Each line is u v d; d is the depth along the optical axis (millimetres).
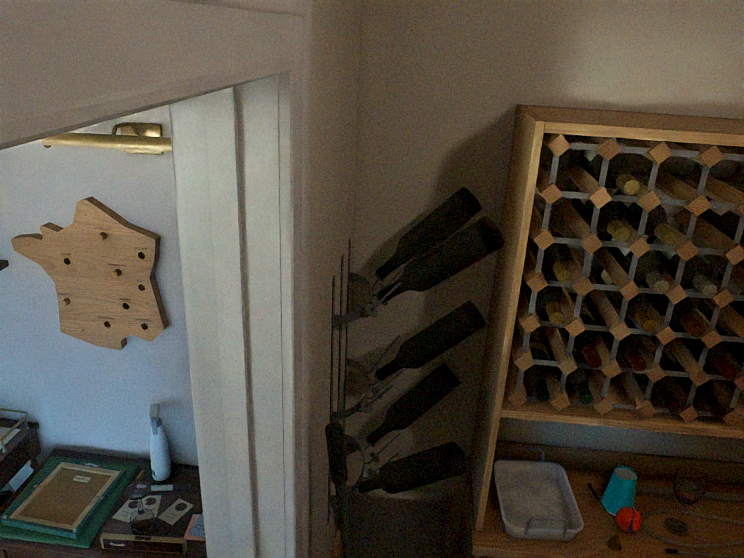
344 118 1239
